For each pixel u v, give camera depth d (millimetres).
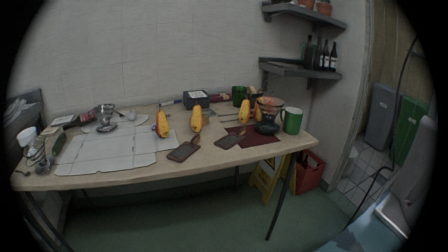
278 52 1233
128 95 1022
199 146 675
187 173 575
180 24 956
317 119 1497
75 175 482
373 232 193
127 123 837
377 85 1864
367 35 898
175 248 1019
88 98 931
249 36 1119
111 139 699
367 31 885
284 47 1232
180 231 1147
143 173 537
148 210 1287
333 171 1364
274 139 743
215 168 604
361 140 2303
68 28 709
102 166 540
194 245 1053
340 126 1266
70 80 842
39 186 399
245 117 842
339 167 1356
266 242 1075
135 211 1259
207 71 1131
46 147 600
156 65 1011
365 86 1059
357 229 207
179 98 1142
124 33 866
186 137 744
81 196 1150
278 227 1182
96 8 734
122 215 1202
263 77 1261
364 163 1799
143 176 528
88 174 499
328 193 1449
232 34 1080
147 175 532
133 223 1155
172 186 1396
